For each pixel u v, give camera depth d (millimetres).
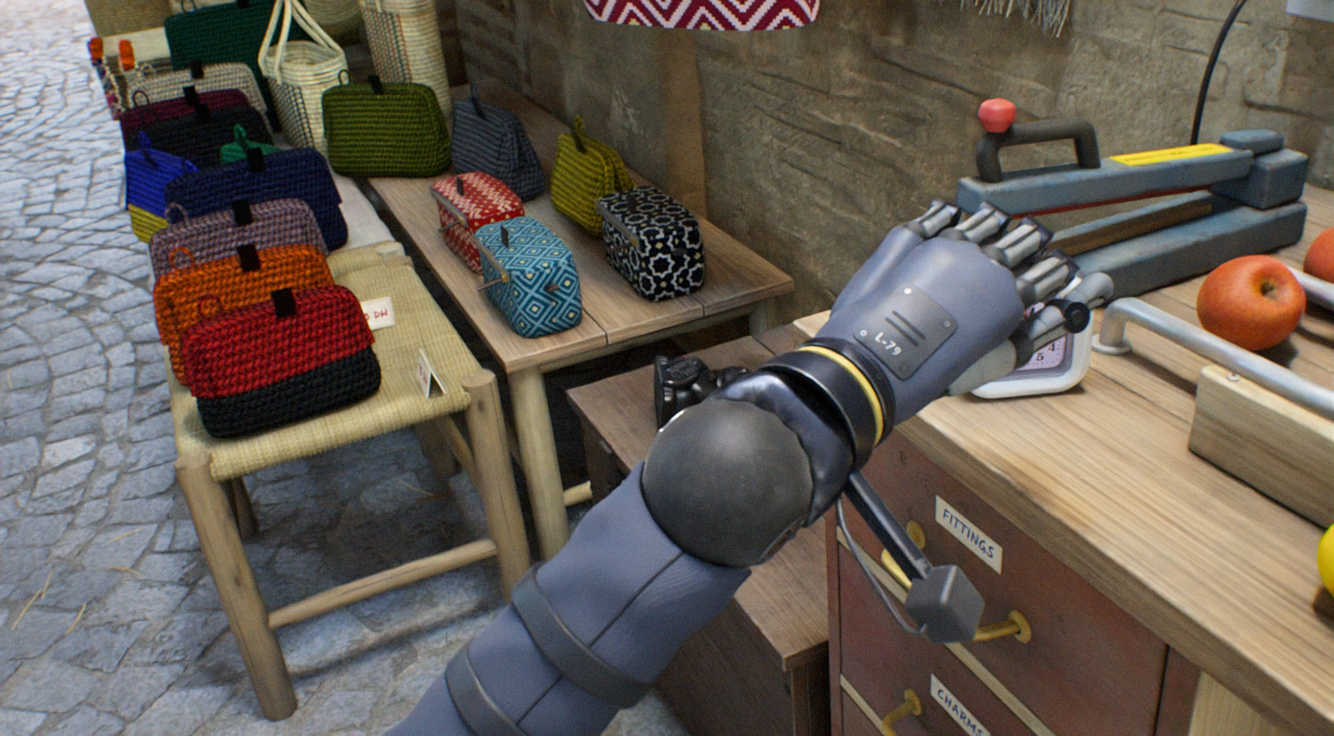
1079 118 817
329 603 1646
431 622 1845
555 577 484
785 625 1145
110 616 1939
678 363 1463
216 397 1479
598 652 473
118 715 1727
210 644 1854
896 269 558
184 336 1476
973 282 543
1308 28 1005
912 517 835
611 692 479
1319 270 798
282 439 1516
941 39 1479
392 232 3426
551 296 1665
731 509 461
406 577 1682
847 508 931
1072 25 1269
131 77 2806
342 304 1534
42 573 2068
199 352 1468
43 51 6514
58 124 4990
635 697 489
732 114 2110
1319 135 1022
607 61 2422
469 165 2262
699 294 1773
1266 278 758
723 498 461
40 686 1802
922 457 798
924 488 808
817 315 898
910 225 570
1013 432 727
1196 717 619
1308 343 788
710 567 474
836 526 961
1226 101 1108
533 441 1732
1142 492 660
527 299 1653
